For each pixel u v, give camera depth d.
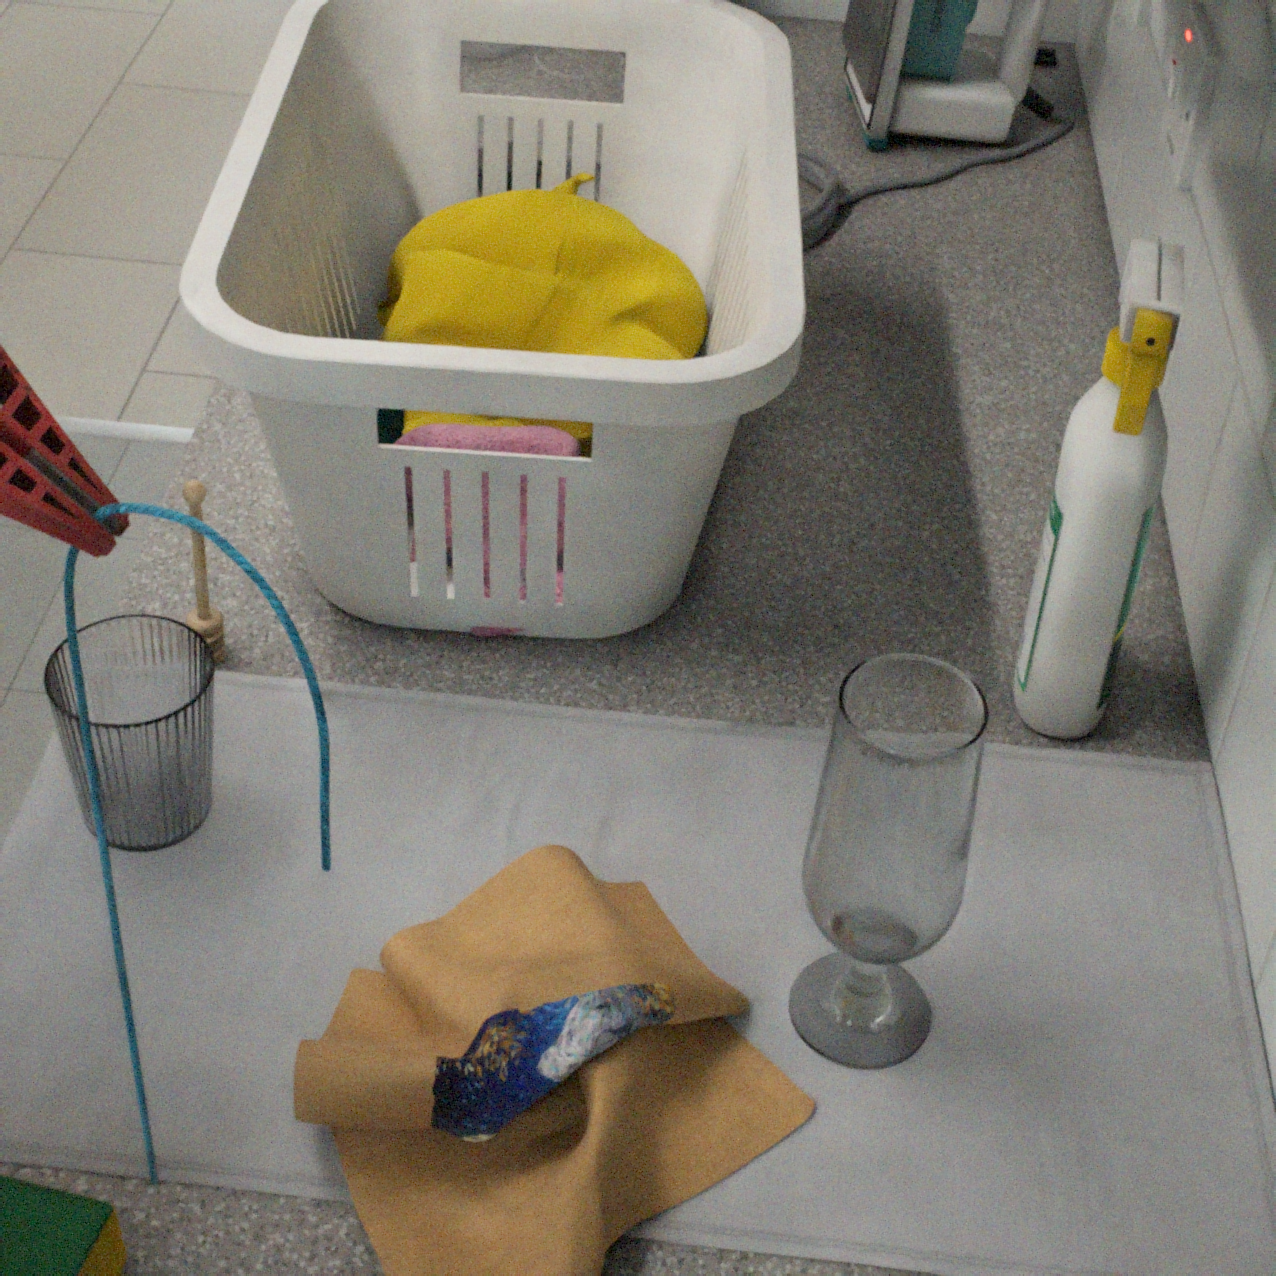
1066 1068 0.929
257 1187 0.856
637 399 0.982
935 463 1.294
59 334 3.031
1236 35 1.185
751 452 1.291
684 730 1.088
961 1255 0.850
